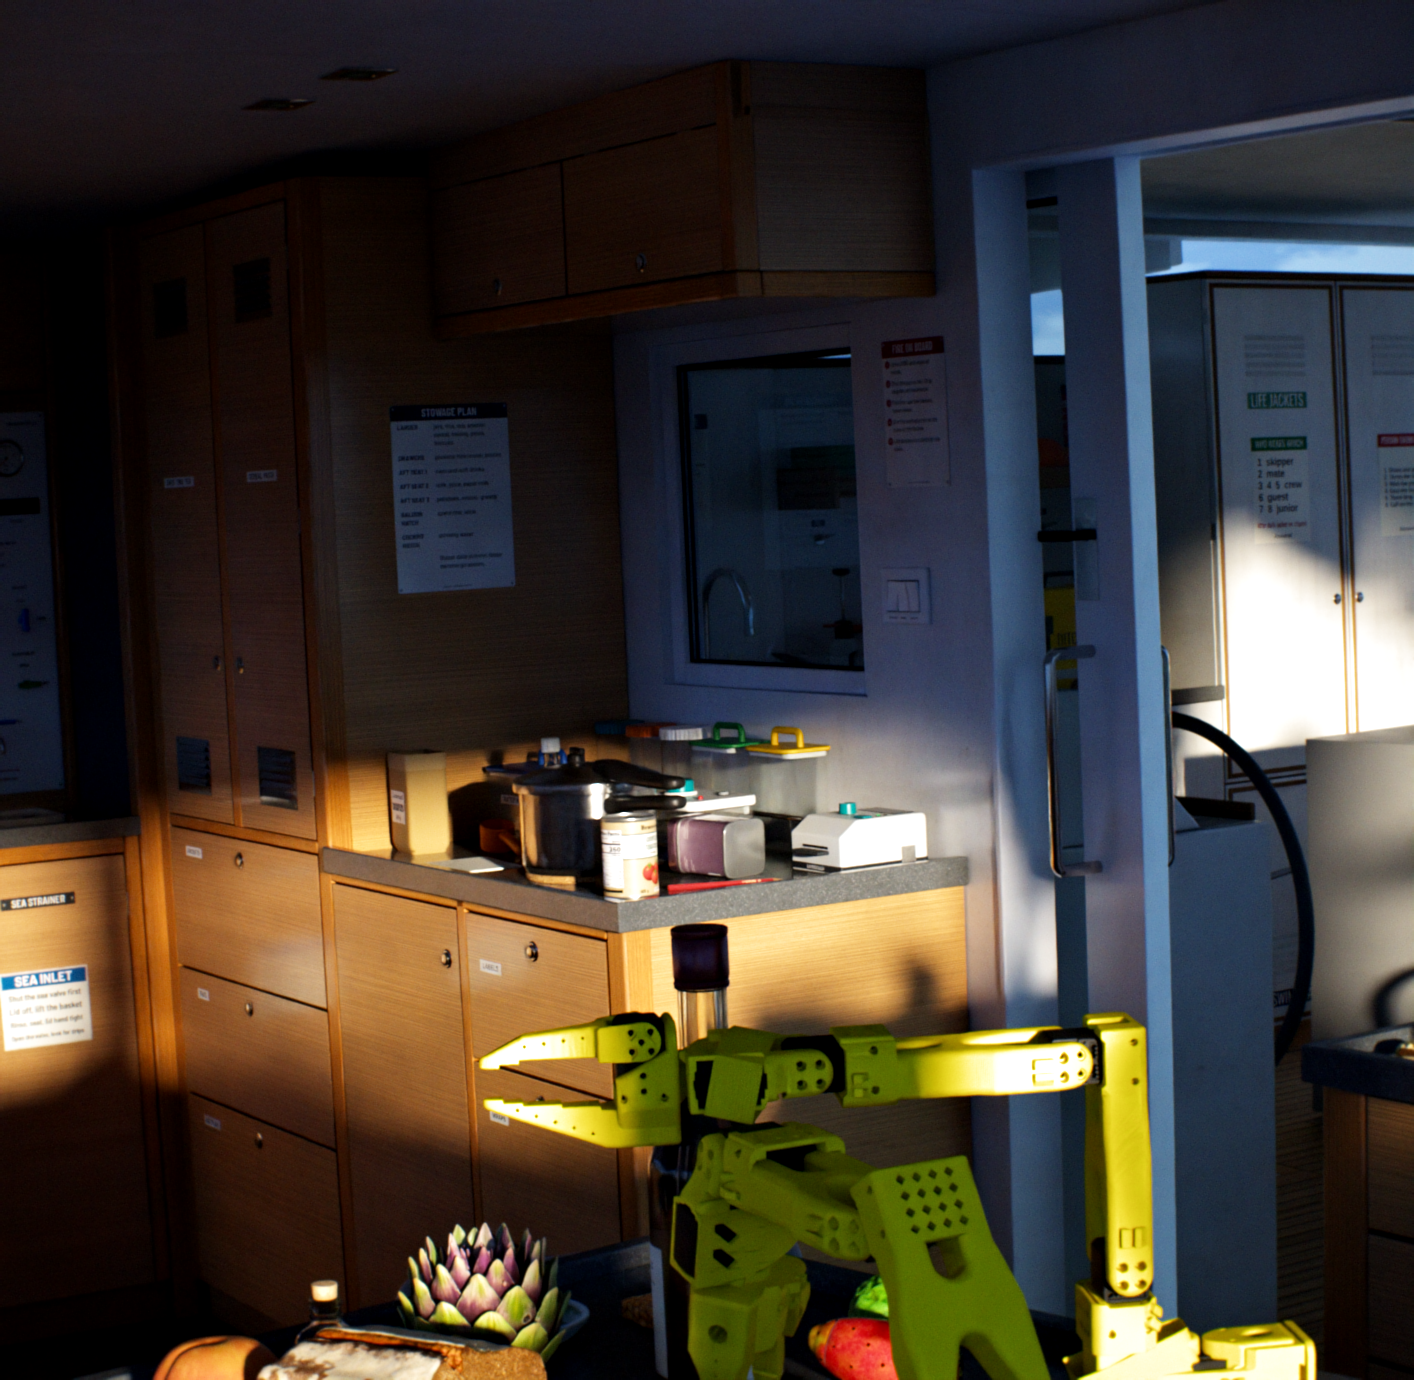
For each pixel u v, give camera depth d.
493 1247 1.770
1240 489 7.091
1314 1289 5.132
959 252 4.043
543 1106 1.497
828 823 4.166
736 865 4.131
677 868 4.186
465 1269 1.710
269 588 4.727
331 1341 1.606
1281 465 7.160
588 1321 1.948
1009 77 3.916
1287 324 7.157
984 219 4.008
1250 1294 4.673
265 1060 4.900
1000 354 4.031
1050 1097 4.131
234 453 4.808
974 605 4.081
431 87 4.008
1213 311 7.021
